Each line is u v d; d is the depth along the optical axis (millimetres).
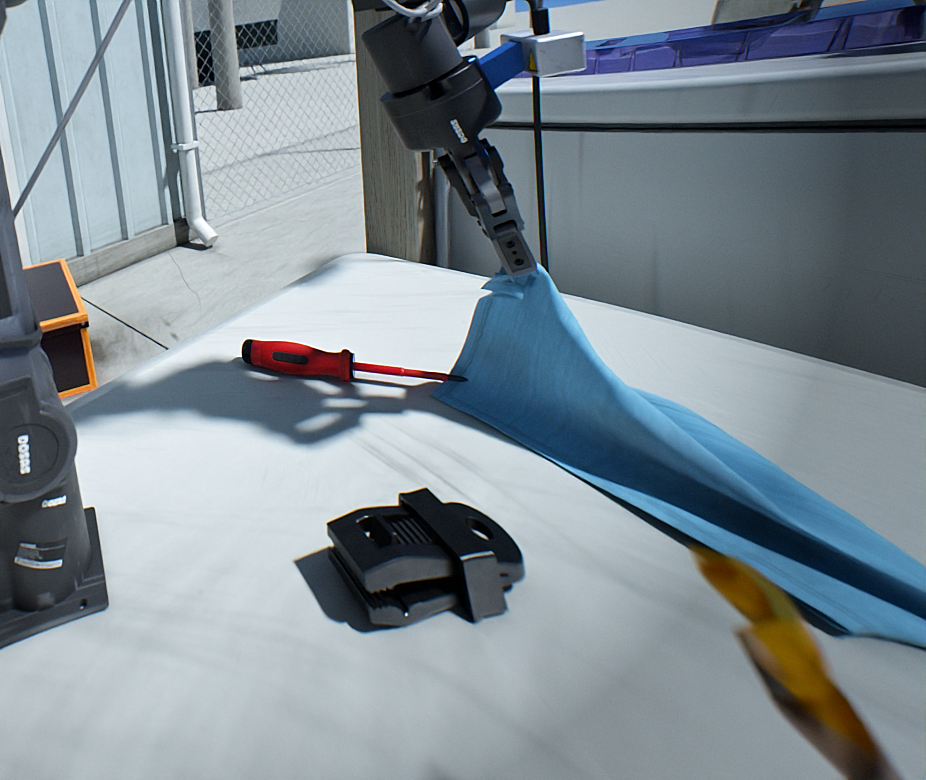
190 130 2535
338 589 317
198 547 356
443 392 467
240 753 267
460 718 278
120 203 2454
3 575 322
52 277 1855
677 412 406
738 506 372
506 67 374
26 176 2177
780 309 624
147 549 360
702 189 624
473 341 468
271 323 641
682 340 521
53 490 318
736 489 356
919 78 562
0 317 299
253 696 280
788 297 619
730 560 211
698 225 632
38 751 278
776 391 474
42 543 317
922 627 346
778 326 628
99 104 2367
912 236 581
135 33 2457
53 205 2264
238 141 5361
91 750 274
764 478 378
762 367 497
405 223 810
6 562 321
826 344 619
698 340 523
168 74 2589
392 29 384
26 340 291
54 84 2216
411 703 279
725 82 602
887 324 601
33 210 2211
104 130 2391
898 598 355
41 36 2182
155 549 359
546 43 336
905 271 588
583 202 694
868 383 496
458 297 634
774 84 588
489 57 383
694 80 615
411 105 387
